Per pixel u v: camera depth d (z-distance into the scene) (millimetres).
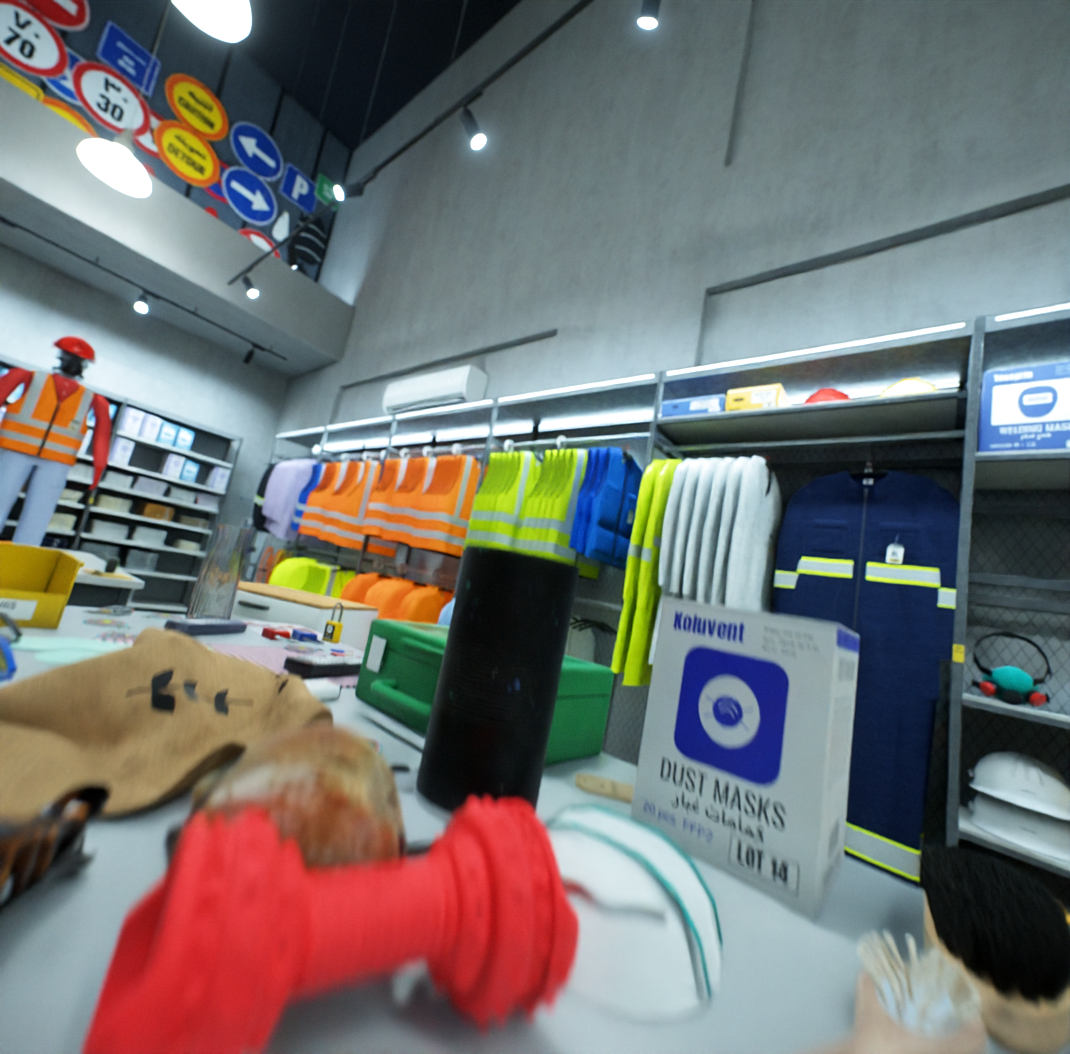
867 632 1809
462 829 230
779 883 357
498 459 2982
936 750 1822
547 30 2205
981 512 1844
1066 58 2108
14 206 4225
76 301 5290
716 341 2882
